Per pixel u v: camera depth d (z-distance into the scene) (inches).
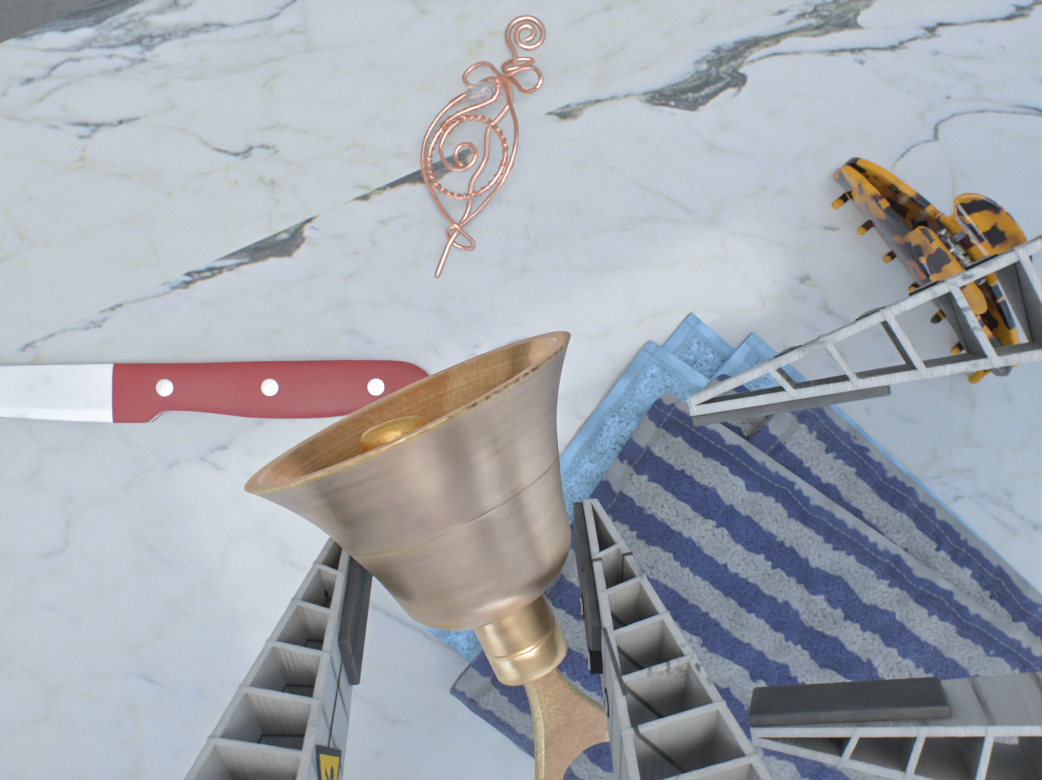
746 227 14.06
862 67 14.13
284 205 13.90
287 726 5.70
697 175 14.05
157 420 13.81
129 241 13.84
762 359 13.55
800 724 5.80
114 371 13.43
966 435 14.09
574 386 13.96
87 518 13.77
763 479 12.74
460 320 13.94
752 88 14.09
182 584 13.79
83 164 13.84
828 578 12.75
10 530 13.74
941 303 5.80
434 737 13.84
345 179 13.92
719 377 13.22
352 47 13.95
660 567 12.69
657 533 12.73
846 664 12.74
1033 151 14.18
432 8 13.99
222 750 5.27
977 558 12.99
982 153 14.16
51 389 13.55
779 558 12.73
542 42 13.94
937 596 12.78
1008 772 5.59
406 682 13.84
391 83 13.96
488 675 12.77
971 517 14.08
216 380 13.45
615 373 13.98
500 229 13.97
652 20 14.07
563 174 14.00
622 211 14.02
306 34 13.94
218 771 5.32
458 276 13.94
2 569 13.73
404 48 13.97
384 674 13.84
